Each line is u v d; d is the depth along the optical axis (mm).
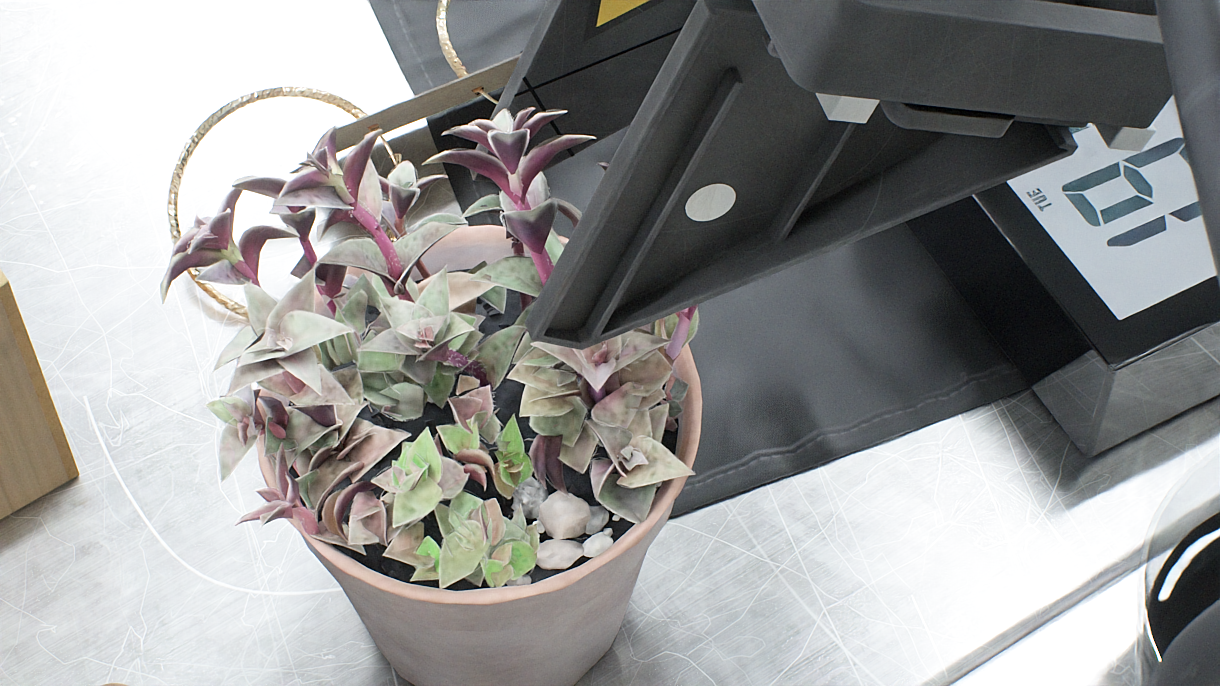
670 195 419
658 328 468
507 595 455
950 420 568
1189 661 191
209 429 573
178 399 578
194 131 596
